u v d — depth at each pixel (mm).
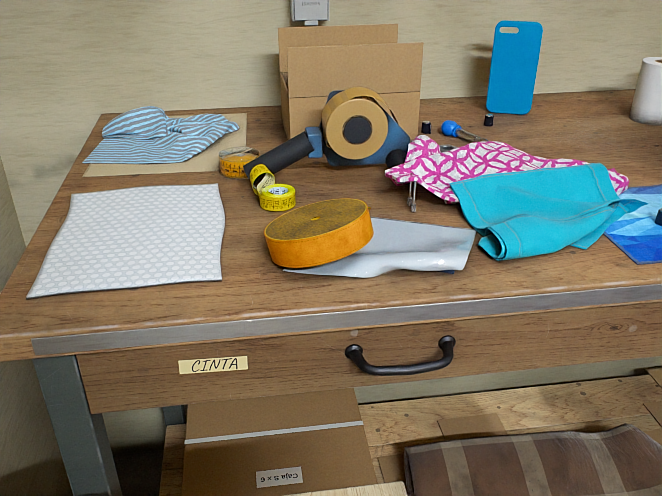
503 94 1174
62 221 813
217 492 1222
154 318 629
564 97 1284
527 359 771
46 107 1187
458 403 1571
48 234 783
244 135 1092
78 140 1226
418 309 660
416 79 979
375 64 957
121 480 1567
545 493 1279
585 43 1276
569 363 784
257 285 681
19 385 1229
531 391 1607
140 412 1579
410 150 885
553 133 1097
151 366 696
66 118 1203
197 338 638
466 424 1505
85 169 964
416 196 875
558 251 742
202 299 658
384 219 814
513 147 1038
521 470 1300
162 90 1203
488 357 760
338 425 1373
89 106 1198
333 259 668
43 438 1338
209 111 1212
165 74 1189
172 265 709
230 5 1146
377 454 1431
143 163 983
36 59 1144
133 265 710
